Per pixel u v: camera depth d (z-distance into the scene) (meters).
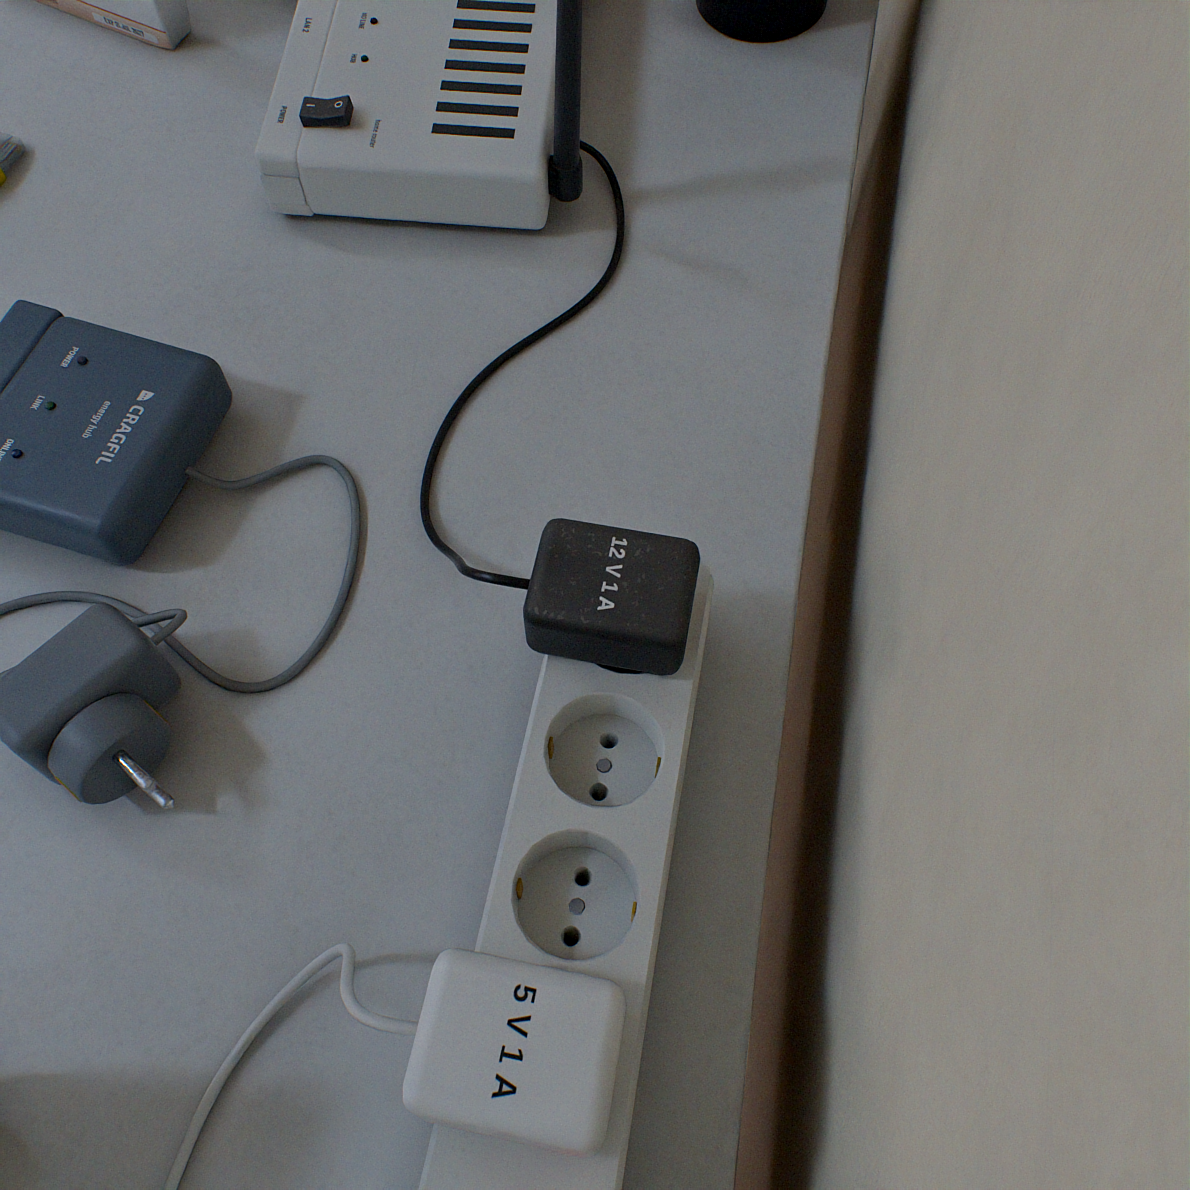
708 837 0.407
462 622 0.449
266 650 0.444
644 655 0.373
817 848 0.468
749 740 0.424
